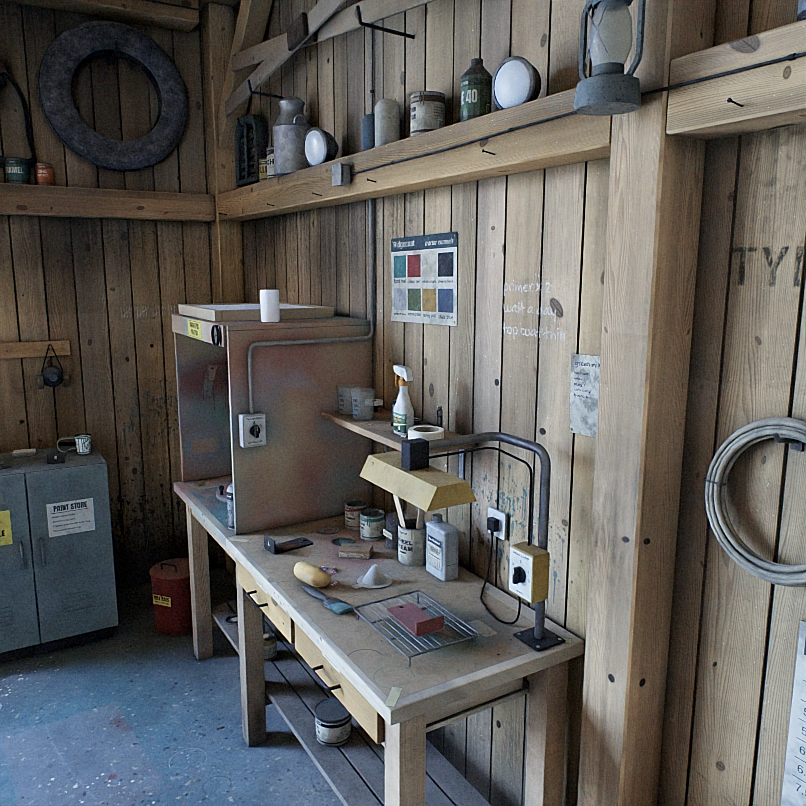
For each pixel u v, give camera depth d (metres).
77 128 3.522
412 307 2.537
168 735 2.846
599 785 1.731
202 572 3.335
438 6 2.253
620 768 1.666
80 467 3.350
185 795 2.522
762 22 1.364
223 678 3.244
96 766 2.668
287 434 2.694
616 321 1.557
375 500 2.921
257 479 2.660
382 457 1.958
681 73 1.369
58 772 2.636
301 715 2.616
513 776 2.271
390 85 2.537
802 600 1.397
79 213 3.620
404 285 2.569
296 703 2.688
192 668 3.324
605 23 1.689
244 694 2.758
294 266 3.434
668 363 1.526
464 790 2.241
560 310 1.904
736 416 1.484
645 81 1.437
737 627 1.526
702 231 1.516
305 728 2.542
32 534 3.286
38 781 2.589
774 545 1.437
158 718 2.954
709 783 1.624
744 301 1.446
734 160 1.439
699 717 1.631
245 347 2.559
